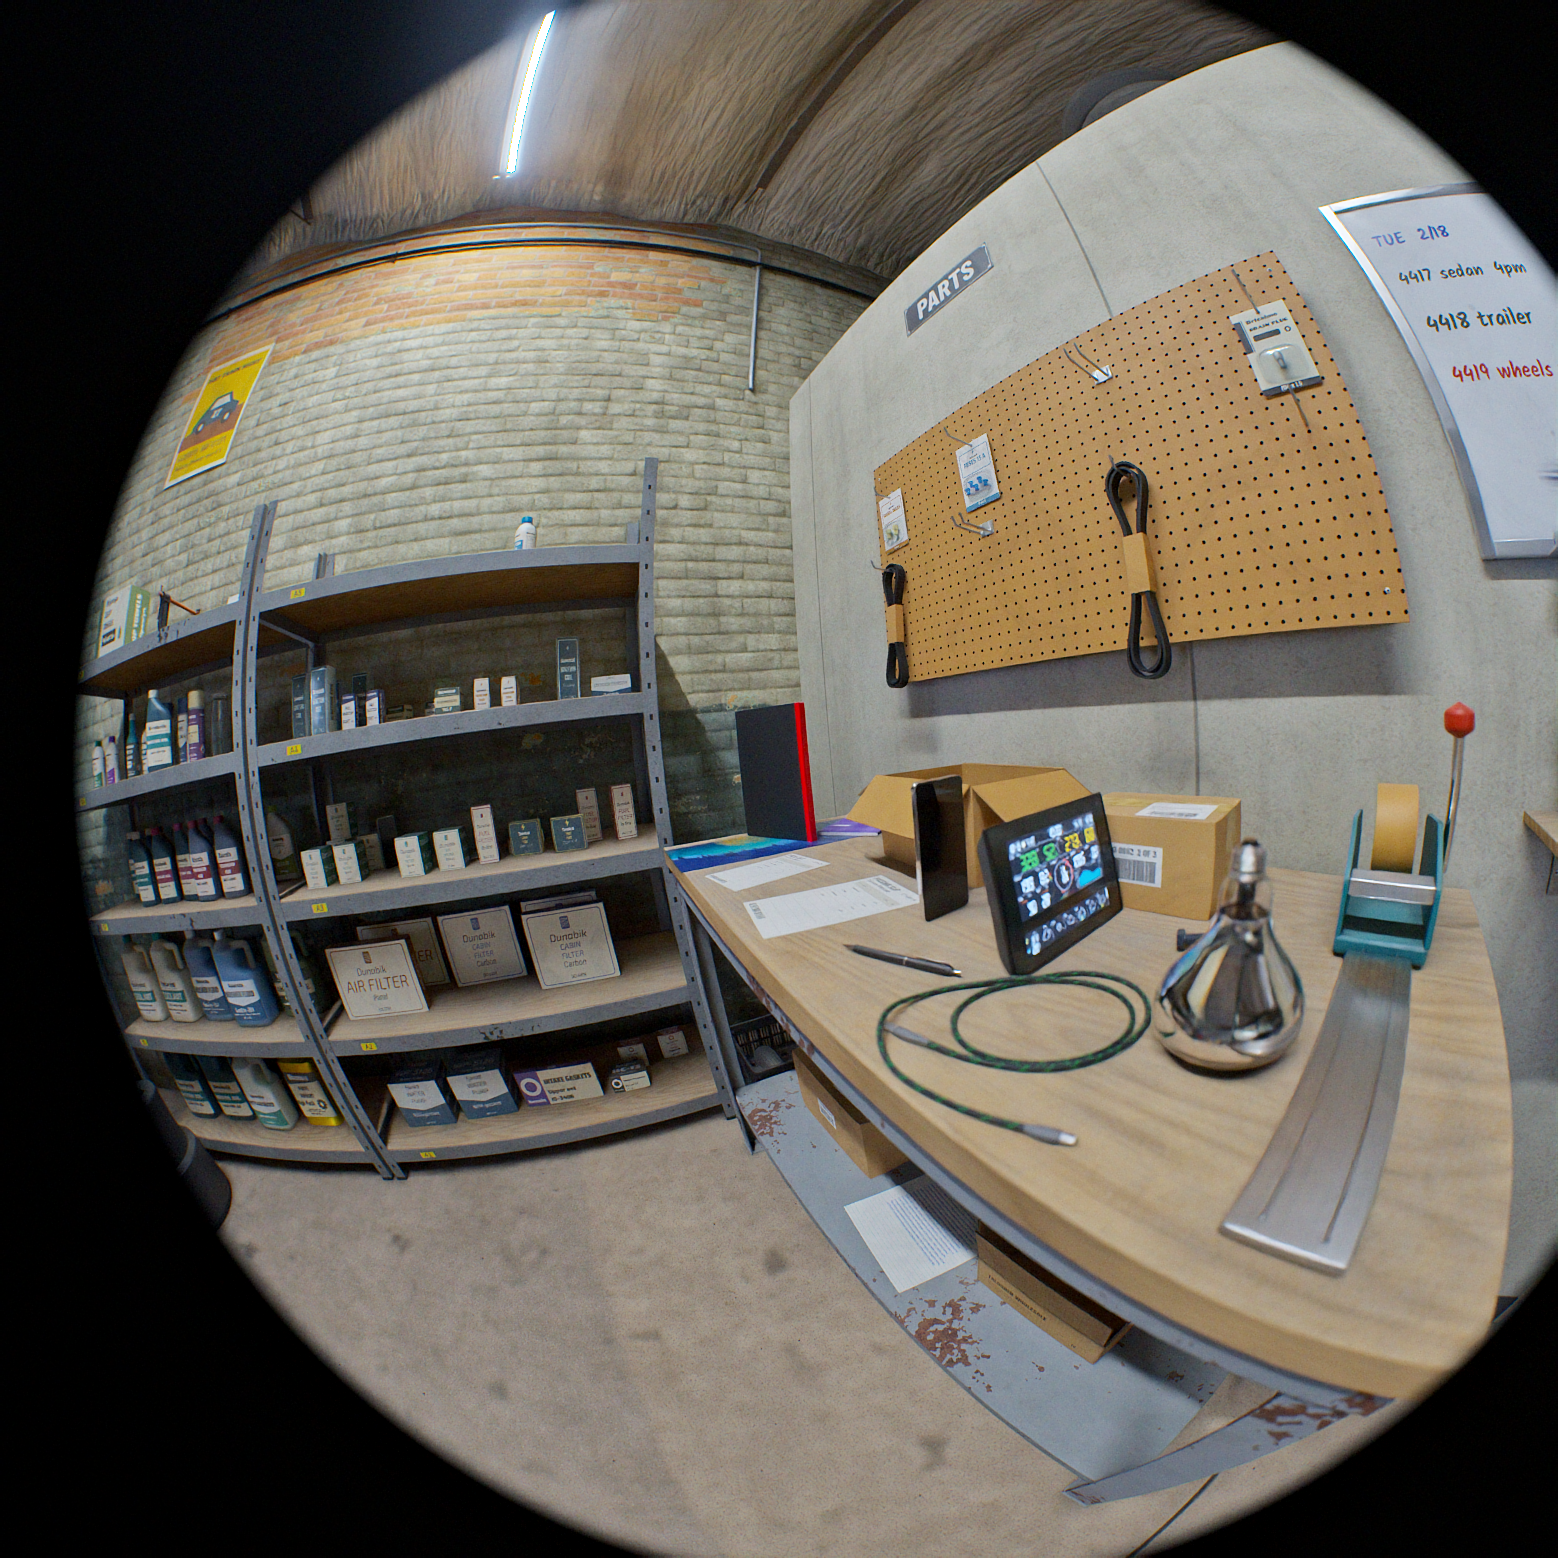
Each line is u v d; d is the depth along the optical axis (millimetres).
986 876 425
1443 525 300
